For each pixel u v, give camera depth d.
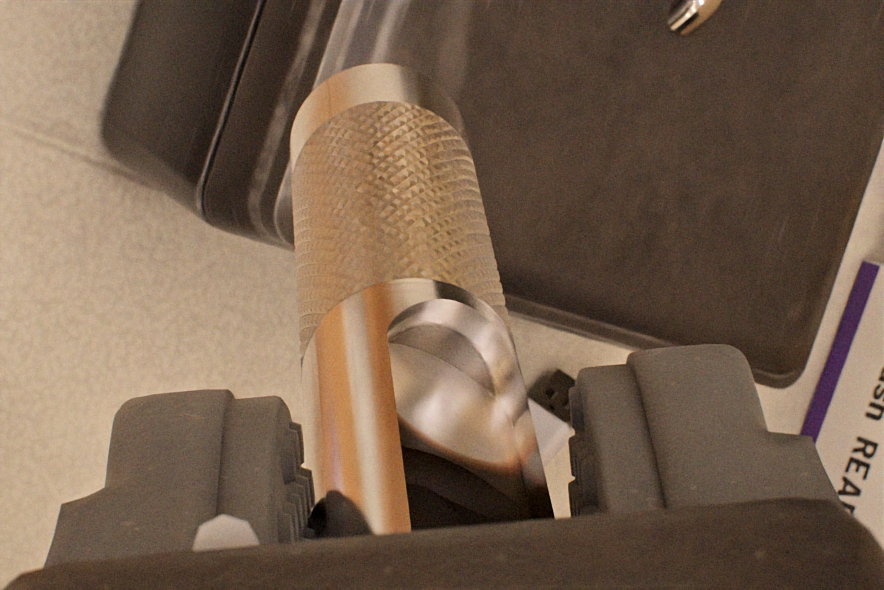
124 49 0.525
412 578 0.081
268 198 0.467
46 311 0.529
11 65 0.509
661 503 0.135
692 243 0.530
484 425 0.178
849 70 0.548
